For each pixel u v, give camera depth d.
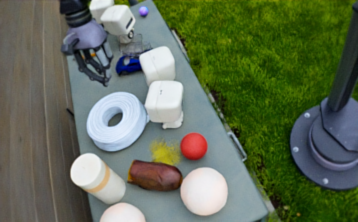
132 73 0.930
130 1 1.511
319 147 1.248
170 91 0.681
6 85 0.986
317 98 1.540
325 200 1.225
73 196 1.169
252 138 1.484
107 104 0.808
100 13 0.995
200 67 1.836
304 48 1.761
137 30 1.050
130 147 0.776
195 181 0.580
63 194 1.086
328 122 1.286
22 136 0.968
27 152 0.958
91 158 0.613
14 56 1.148
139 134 0.768
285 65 1.680
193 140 0.666
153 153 0.750
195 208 0.575
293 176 1.332
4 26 1.135
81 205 1.205
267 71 1.727
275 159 1.415
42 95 1.290
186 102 0.815
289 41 1.821
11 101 0.987
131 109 0.771
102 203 0.703
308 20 1.873
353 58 1.004
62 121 1.411
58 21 2.092
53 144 1.195
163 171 0.648
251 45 1.875
